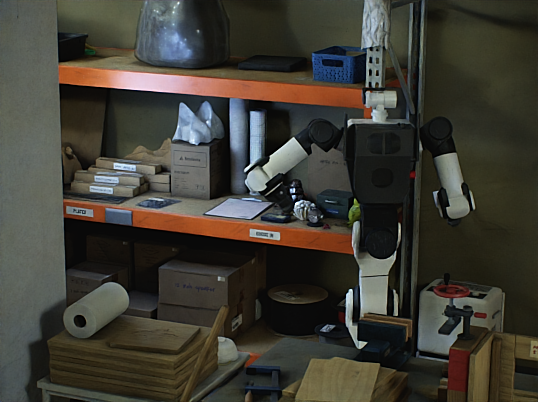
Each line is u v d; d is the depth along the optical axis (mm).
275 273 6395
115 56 6160
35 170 4069
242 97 5544
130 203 5991
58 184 4200
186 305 5949
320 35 6018
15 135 3948
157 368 3889
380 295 5178
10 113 3911
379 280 5151
